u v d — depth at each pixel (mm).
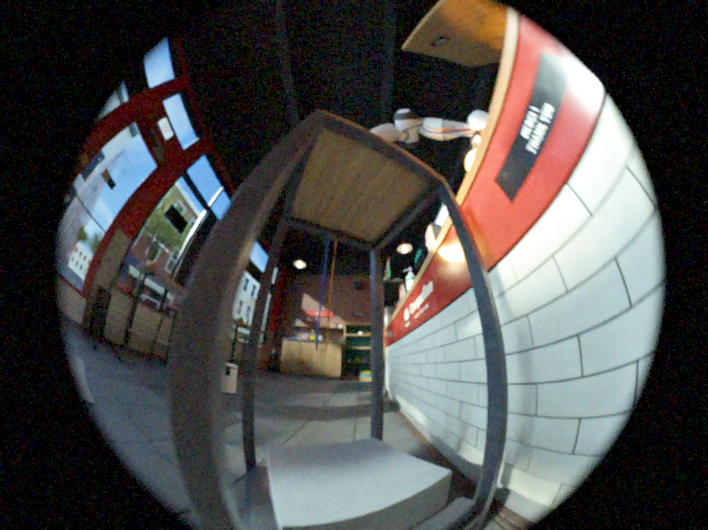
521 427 148
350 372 4063
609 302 57
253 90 1540
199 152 1526
